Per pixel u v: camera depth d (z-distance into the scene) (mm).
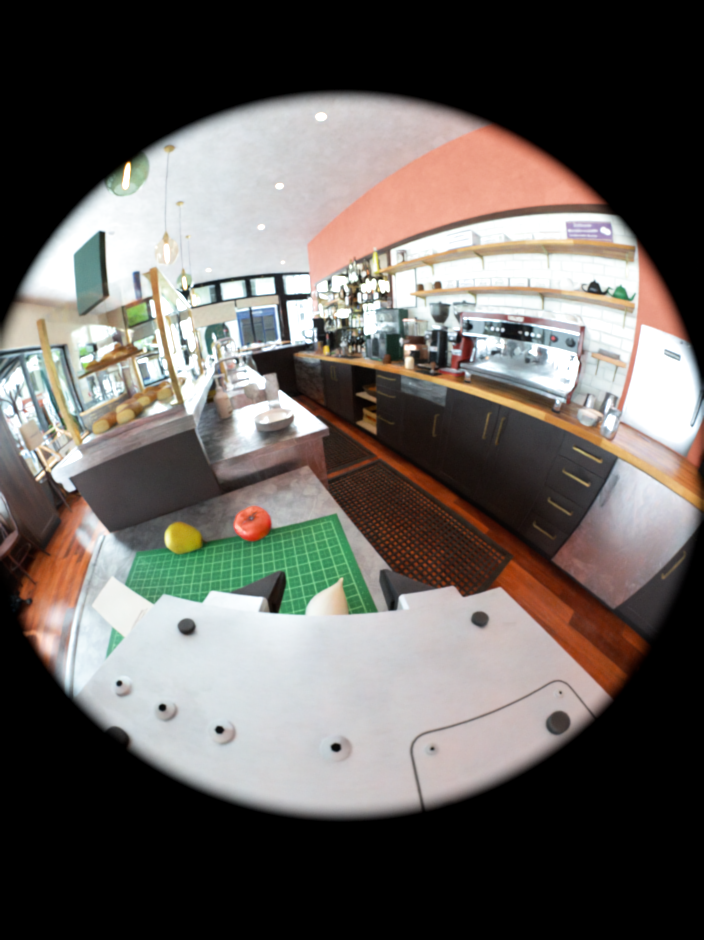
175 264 2573
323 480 878
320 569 419
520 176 466
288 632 53
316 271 3386
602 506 590
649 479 377
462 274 1368
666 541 273
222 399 937
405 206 1388
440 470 1690
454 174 811
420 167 959
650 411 507
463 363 1270
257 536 455
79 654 146
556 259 691
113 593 292
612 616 501
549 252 690
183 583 372
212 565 421
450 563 1156
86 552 1124
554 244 576
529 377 996
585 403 844
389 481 1894
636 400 583
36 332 1070
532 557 1057
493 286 1081
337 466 2165
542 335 745
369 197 1636
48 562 873
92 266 258
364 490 1827
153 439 468
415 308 1981
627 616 392
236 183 1116
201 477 590
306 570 418
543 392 844
